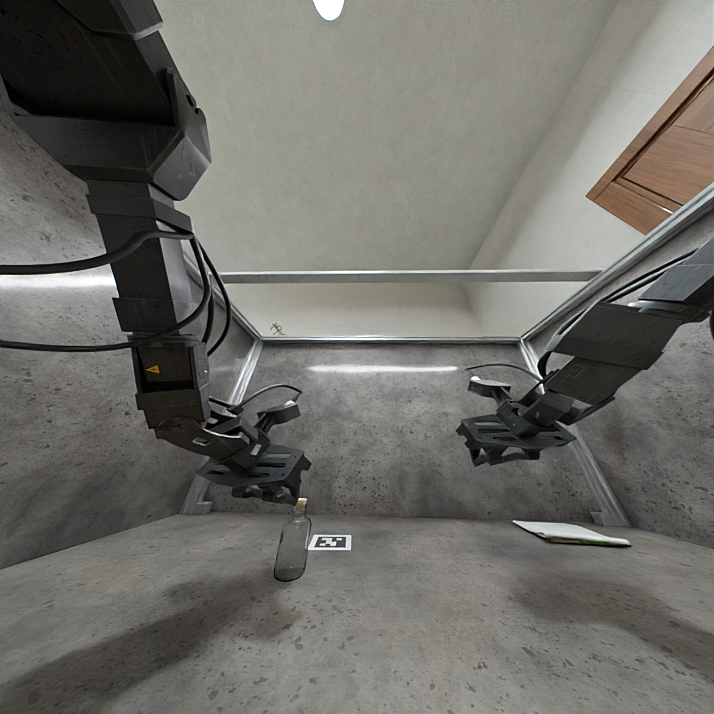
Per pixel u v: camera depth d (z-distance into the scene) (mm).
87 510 351
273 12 695
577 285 779
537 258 967
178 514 515
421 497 551
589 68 753
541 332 753
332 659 160
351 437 643
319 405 705
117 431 391
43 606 208
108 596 223
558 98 851
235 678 145
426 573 278
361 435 645
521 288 1064
